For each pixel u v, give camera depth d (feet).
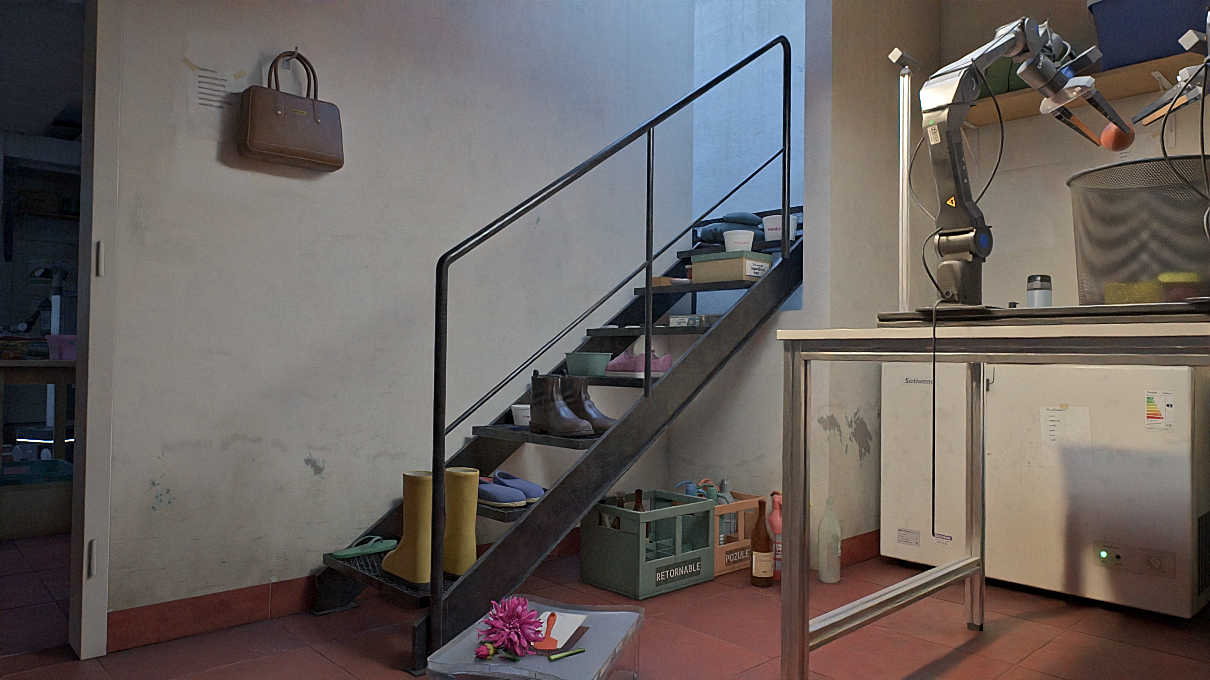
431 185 9.036
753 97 14.575
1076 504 8.518
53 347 11.269
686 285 10.326
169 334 7.176
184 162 7.269
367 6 8.511
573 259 10.498
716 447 11.081
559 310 10.328
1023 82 10.368
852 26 10.226
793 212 11.197
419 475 7.094
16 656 6.747
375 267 8.559
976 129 11.581
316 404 8.105
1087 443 8.453
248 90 7.387
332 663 6.685
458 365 9.270
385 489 8.626
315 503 8.092
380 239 8.600
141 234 7.027
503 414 9.507
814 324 9.971
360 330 8.437
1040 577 8.763
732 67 9.282
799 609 5.412
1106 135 5.277
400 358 8.757
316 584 7.949
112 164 6.848
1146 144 10.032
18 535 10.934
